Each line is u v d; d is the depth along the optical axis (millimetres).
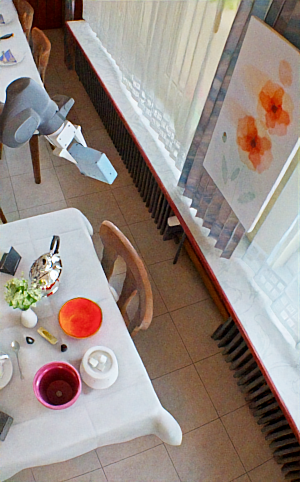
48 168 2679
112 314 1314
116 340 1262
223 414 1879
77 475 1595
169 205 2078
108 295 1354
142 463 1677
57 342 1222
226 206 1555
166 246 2446
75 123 3013
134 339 2053
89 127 3008
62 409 1011
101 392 1151
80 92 3281
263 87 1071
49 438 1039
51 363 1058
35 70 2120
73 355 1206
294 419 1328
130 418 1118
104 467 1638
